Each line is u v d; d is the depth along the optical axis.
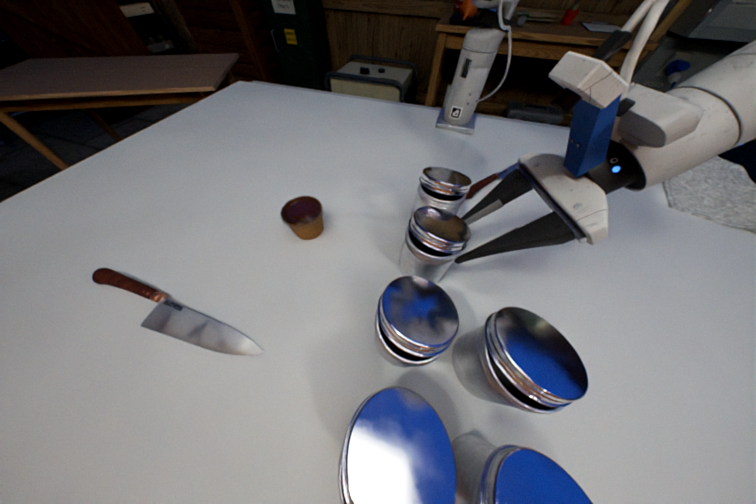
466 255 0.277
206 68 1.141
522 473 0.146
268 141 0.586
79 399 0.246
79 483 0.208
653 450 0.229
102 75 1.052
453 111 0.614
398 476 0.138
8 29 1.592
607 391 0.260
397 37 1.778
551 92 1.743
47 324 0.294
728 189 0.466
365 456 0.142
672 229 0.420
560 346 0.193
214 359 0.273
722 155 2.085
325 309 0.314
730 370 0.276
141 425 0.234
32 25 1.673
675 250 0.390
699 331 0.305
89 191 0.454
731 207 0.446
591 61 0.130
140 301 0.316
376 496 0.129
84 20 1.884
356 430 0.151
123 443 0.225
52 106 1.008
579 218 0.193
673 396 0.258
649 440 0.234
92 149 1.951
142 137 0.587
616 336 0.298
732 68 0.147
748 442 0.235
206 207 0.433
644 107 0.146
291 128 0.632
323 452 0.224
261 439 0.229
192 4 1.786
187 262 0.356
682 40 1.226
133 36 2.178
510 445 0.168
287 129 0.628
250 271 0.348
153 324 0.292
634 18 0.125
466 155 0.563
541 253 0.380
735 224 0.422
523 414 0.246
